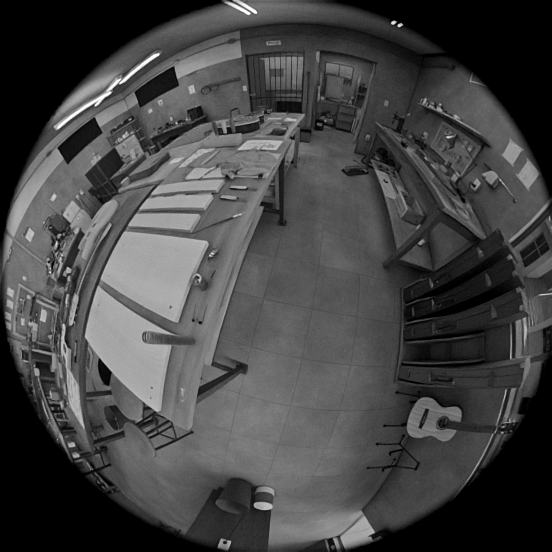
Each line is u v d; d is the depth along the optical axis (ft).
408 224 4.480
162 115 5.619
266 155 2.144
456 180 2.317
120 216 1.916
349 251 4.729
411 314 3.451
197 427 2.669
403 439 2.180
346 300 4.124
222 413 2.937
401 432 2.335
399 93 2.814
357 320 3.900
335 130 10.111
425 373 2.196
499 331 0.963
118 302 1.211
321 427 2.783
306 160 7.019
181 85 3.646
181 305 1.252
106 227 1.683
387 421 2.624
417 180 2.665
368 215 5.399
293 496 1.532
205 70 3.021
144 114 4.858
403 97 2.918
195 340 1.166
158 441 2.157
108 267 1.401
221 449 2.416
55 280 1.711
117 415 1.770
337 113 9.299
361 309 4.014
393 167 6.678
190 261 1.394
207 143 2.521
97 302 1.192
